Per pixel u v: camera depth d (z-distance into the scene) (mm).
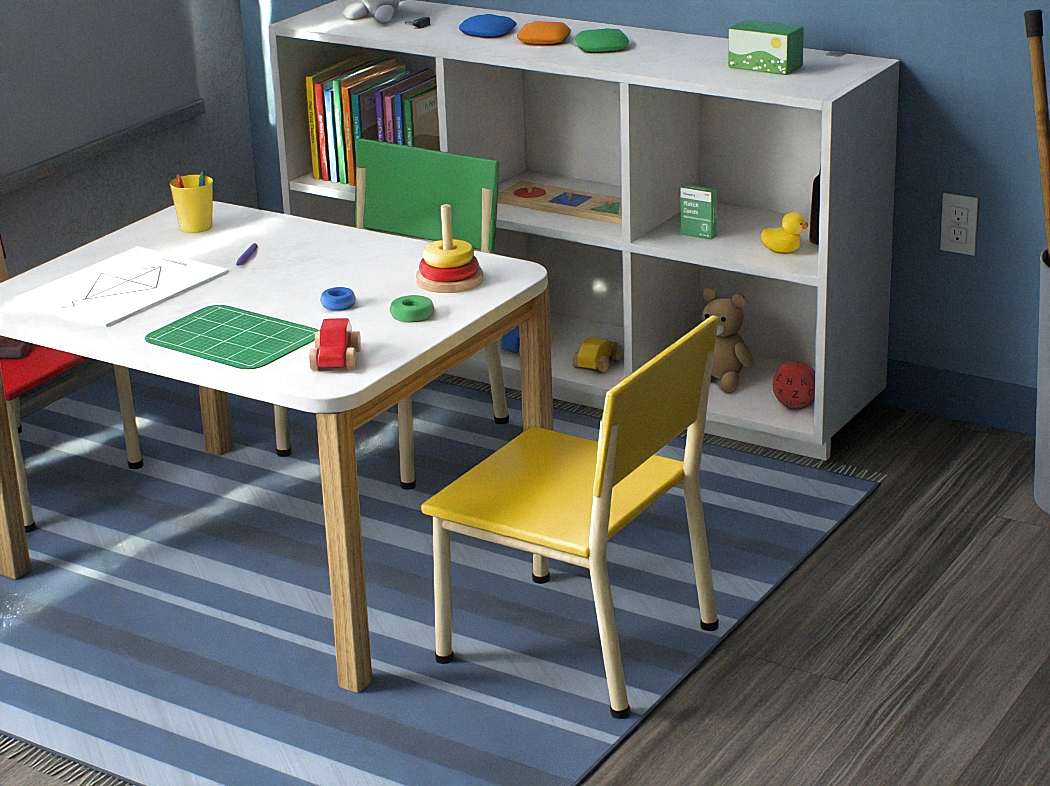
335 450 3045
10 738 3138
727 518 3697
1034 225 3814
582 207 4100
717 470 3871
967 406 4024
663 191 4015
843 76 3742
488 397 4203
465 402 4185
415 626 3393
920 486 3798
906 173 3915
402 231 4012
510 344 4242
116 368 3878
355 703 3190
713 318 3140
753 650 3302
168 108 4445
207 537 3697
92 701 3218
